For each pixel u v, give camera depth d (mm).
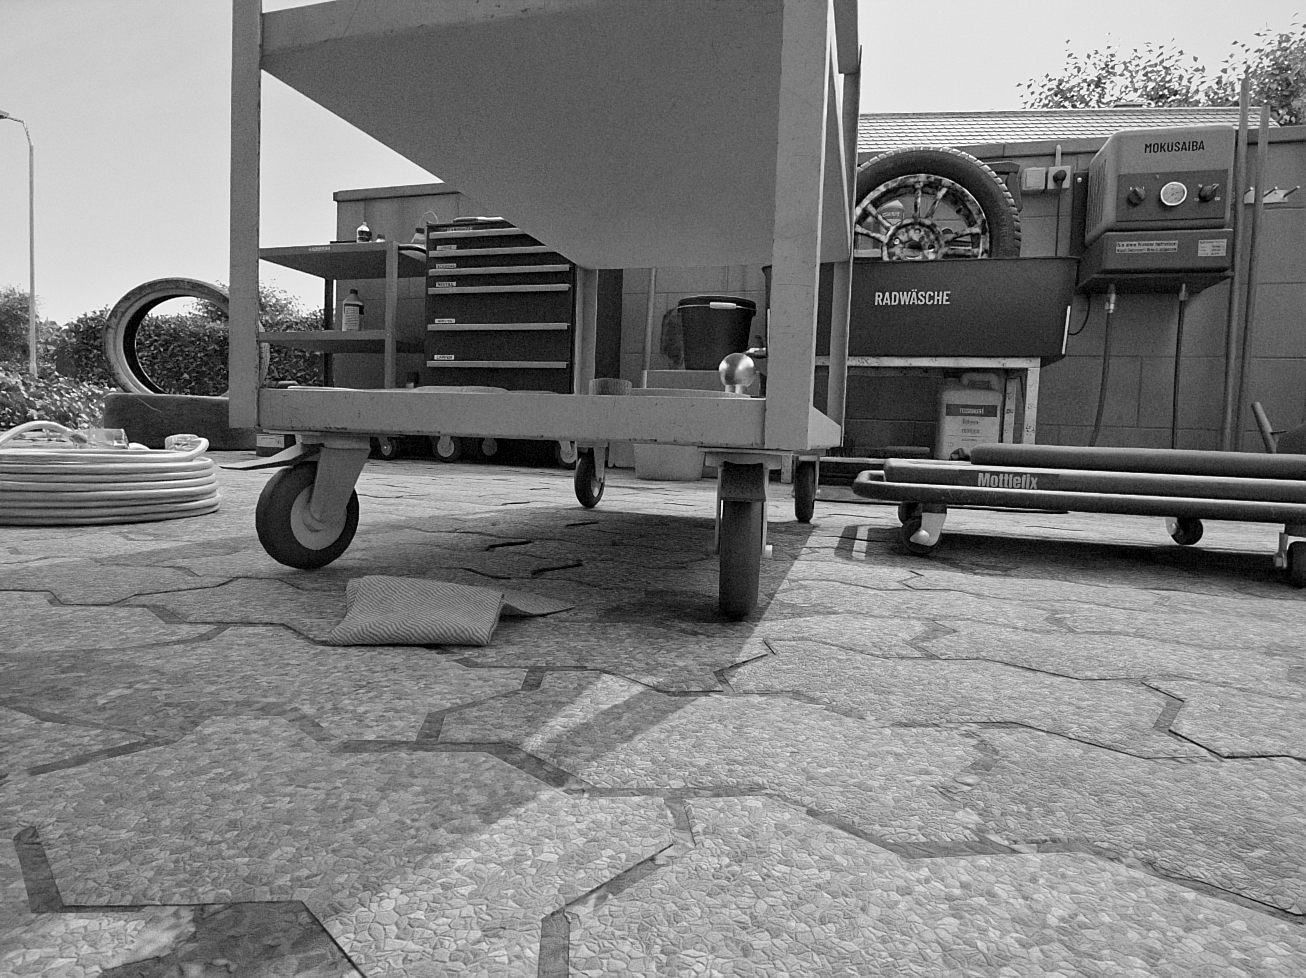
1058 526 1276
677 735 322
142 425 2980
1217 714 368
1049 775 294
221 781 264
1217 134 2153
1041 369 2588
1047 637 515
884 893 212
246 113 601
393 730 316
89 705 329
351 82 645
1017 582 720
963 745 323
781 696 380
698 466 2217
